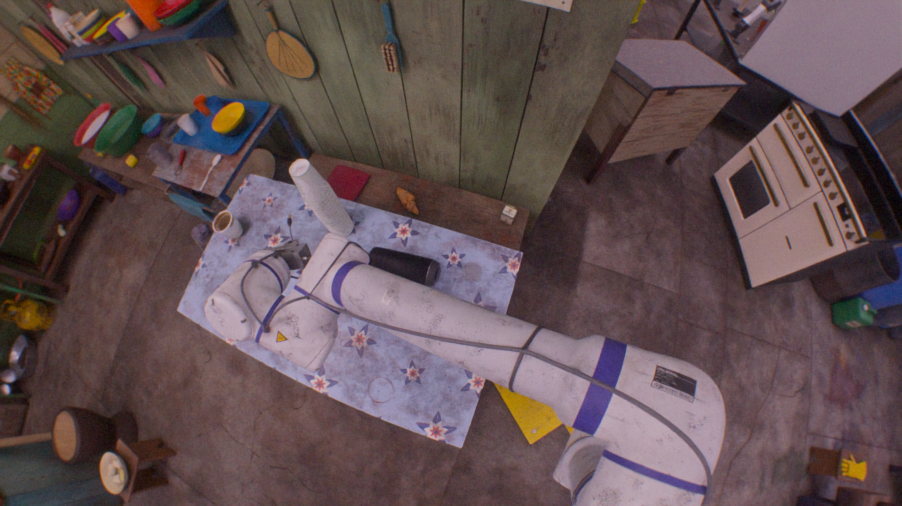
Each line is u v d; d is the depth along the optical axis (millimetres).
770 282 1457
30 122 1291
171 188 1336
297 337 484
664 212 1814
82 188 1797
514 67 782
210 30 769
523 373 326
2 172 1084
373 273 480
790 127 1132
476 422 1447
